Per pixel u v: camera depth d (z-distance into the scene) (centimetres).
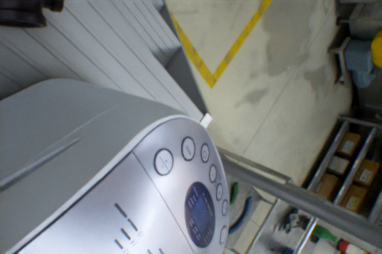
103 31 42.5
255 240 148.2
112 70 45.2
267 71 251.8
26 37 36.0
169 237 22.2
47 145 20.6
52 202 16.2
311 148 372.6
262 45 235.8
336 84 367.5
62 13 38.0
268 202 264.3
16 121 26.6
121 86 46.9
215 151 28.9
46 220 15.4
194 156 24.5
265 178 47.9
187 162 23.5
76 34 40.0
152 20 75.0
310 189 374.6
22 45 36.0
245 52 223.4
